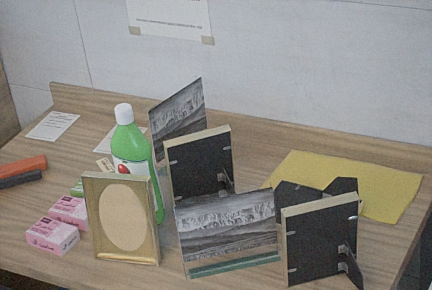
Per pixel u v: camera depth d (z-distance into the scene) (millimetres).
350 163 1819
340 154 1842
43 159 1913
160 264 1620
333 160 1835
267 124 1892
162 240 1679
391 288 1506
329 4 1676
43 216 1735
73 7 1999
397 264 1547
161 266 1615
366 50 1693
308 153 1868
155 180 1670
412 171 1776
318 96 1807
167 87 1994
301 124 1863
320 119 1837
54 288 2587
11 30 2138
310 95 1815
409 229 1624
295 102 1844
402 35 1638
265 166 1850
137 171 1642
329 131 1828
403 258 1559
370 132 1795
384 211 1672
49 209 1753
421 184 1736
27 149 2017
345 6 1662
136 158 1625
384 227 1637
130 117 1603
